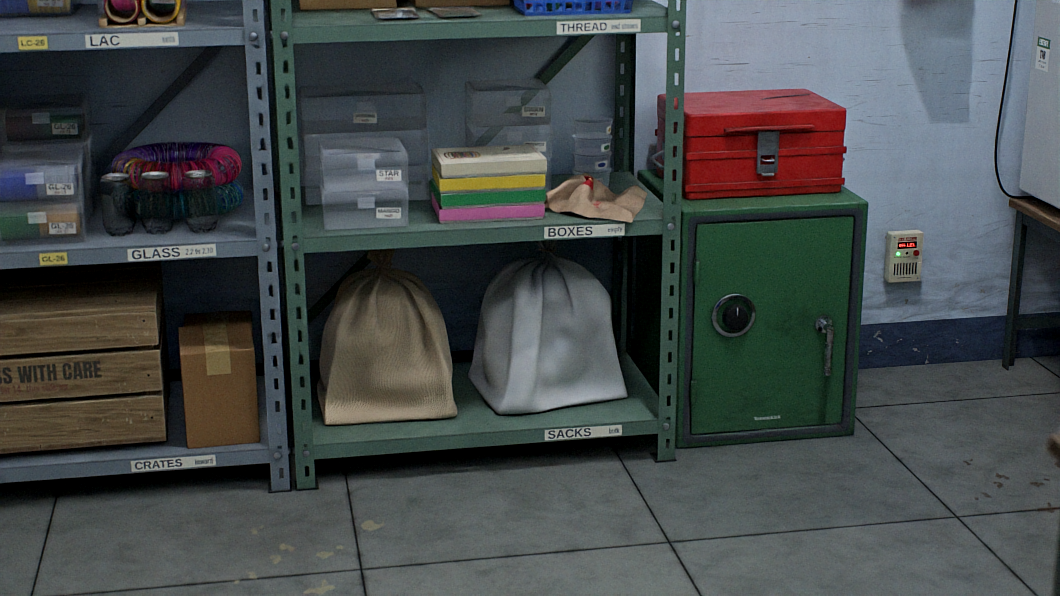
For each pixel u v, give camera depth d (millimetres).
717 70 3656
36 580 2897
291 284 3136
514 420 3375
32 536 3071
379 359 3338
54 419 3167
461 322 3727
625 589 2857
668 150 3198
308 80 3488
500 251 3691
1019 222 3840
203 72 3441
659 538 3054
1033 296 3991
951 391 3810
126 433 3206
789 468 3373
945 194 3859
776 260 3381
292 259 3121
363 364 3341
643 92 3639
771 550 3004
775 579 2892
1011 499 3220
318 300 3623
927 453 3448
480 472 3358
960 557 2974
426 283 3681
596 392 3474
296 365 3190
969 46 3753
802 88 3708
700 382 3436
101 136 3442
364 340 3309
